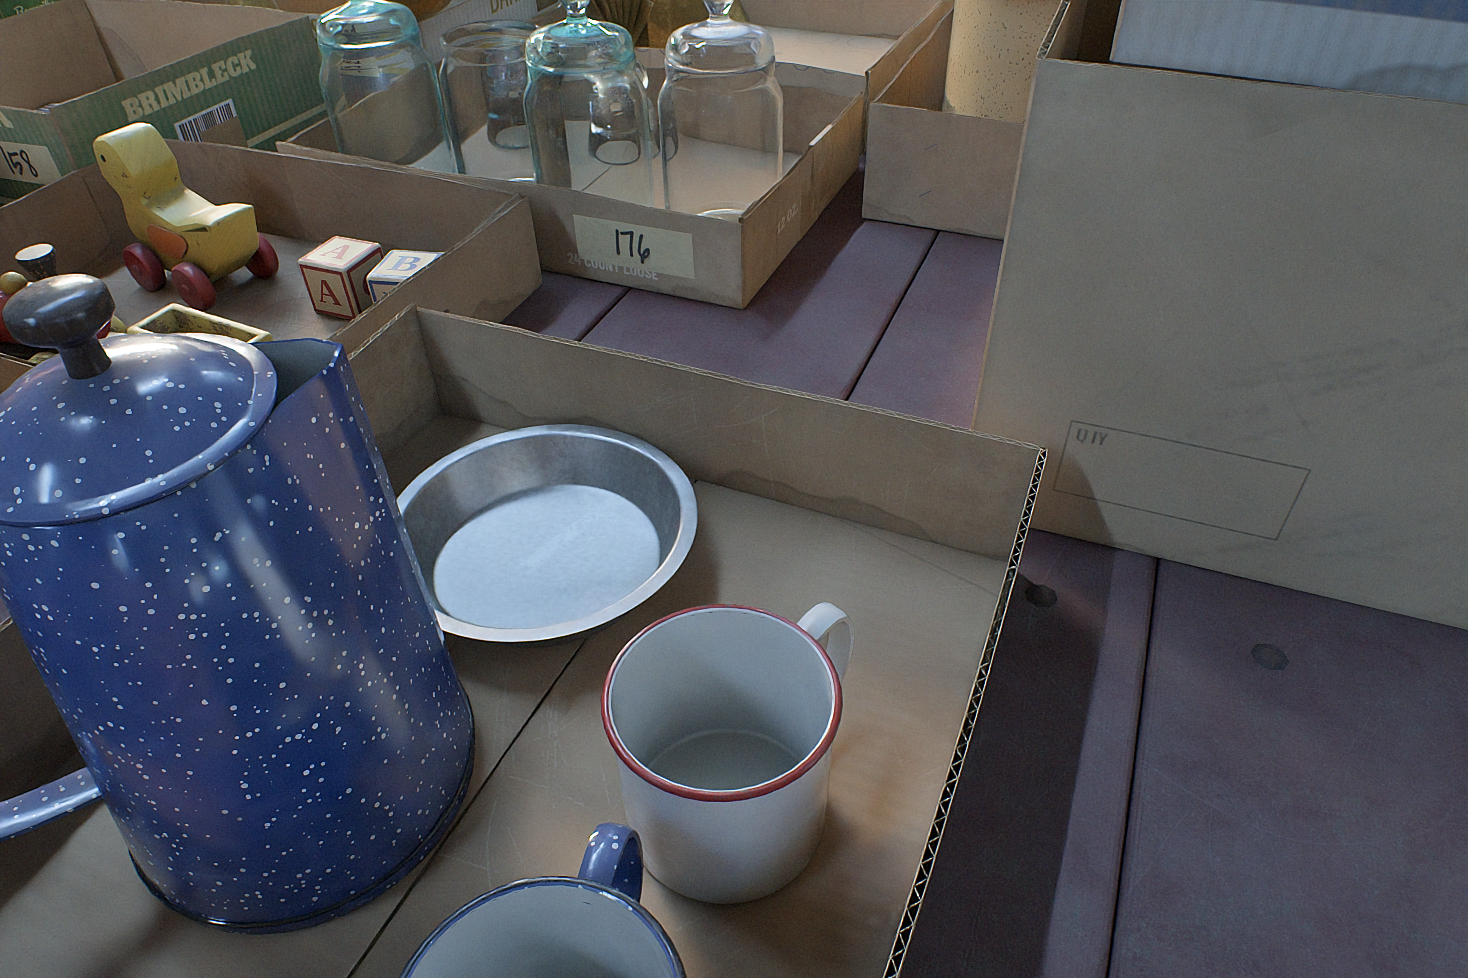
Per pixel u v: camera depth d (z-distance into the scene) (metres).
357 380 0.527
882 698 0.431
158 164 0.695
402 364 0.559
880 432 0.477
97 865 0.374
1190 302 0.411
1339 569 0.466
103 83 1.099
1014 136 0.726
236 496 0.268
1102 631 0.468
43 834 0.385
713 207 0.823
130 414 0.256
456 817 0.390
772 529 0.516
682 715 0.403
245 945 0.350
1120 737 0.421
